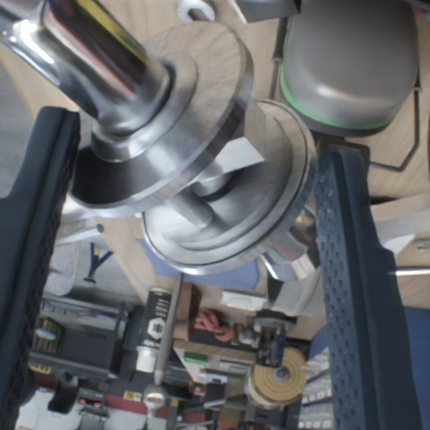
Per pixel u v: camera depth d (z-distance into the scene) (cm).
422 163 52.0
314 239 19.8
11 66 49.4
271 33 39.3
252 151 14.4
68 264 18.3
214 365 256.9
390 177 56.0
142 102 13.0
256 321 126.6
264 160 15.6
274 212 15.1
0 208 11.5
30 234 11.3
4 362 9.5
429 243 68.6
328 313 13.0
